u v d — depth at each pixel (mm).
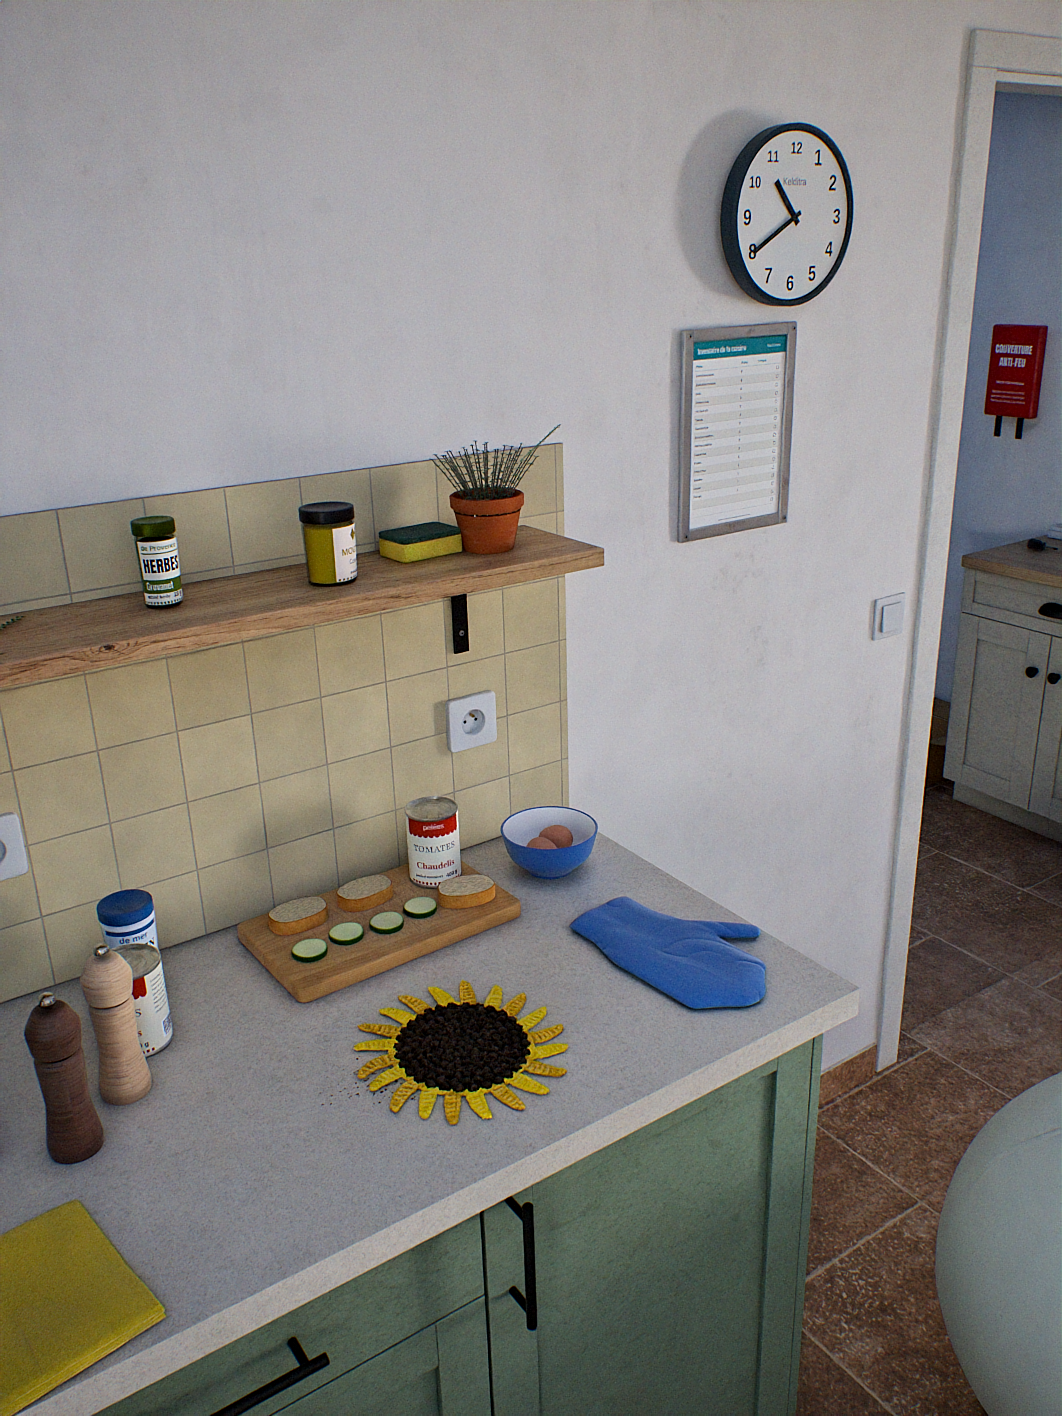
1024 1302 1584
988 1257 1653
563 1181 1311
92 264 1311
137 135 1300
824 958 2476
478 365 1619
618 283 1710
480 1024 1402
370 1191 1166
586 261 1669
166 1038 1389
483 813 1834
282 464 1500
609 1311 1440
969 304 2134
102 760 1467
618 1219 1399
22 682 1200
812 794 2298
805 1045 1502
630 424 1794
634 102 1640
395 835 1751
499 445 1674
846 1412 1918
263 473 1490
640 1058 1347
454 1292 1261
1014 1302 1597
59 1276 1068
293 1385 1167
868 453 2112
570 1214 1346
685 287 1779
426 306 1551
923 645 2343
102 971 1244
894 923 2566
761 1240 1587
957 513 4206
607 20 1581
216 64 1324
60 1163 1214
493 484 1516
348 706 1644
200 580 1472
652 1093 1291
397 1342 1234
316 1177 1186
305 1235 1116
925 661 2362
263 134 1374
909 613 2309
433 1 1442
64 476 1357
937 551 2284
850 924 2494
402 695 1689
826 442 2044
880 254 1990
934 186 2016
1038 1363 1559
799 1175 1580
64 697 1418
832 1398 1942
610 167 1648
